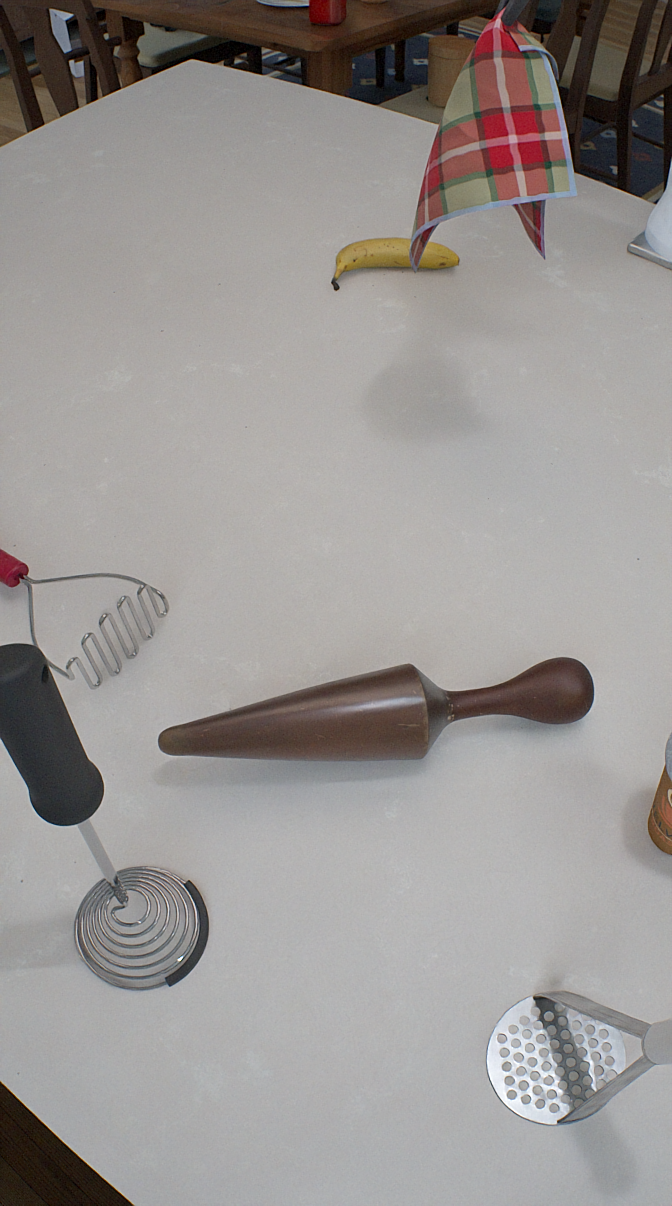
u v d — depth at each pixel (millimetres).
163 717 769
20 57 2089
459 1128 572
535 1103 580
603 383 1012
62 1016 621
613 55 2698
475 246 1181
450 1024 617
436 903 671
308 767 740
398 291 1118
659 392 1004
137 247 1195
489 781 729
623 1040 602
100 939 633
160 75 1585
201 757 747
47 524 899
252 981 638
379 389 1006
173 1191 547
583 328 1073
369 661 799
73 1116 577
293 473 932
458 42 2244
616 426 970
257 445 957
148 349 1058
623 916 659
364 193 1269
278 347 1053
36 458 955
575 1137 563
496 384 1010
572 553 866
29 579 826
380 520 893
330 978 639
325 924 663
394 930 660
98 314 1104
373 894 676
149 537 886
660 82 2581
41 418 992
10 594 848
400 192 1271
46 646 813
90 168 1349
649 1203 529
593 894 670
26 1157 1302
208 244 1193
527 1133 567
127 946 624
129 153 1375
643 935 649
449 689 781
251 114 1450
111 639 816
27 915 667
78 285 1145
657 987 624
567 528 884
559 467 933
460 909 668
